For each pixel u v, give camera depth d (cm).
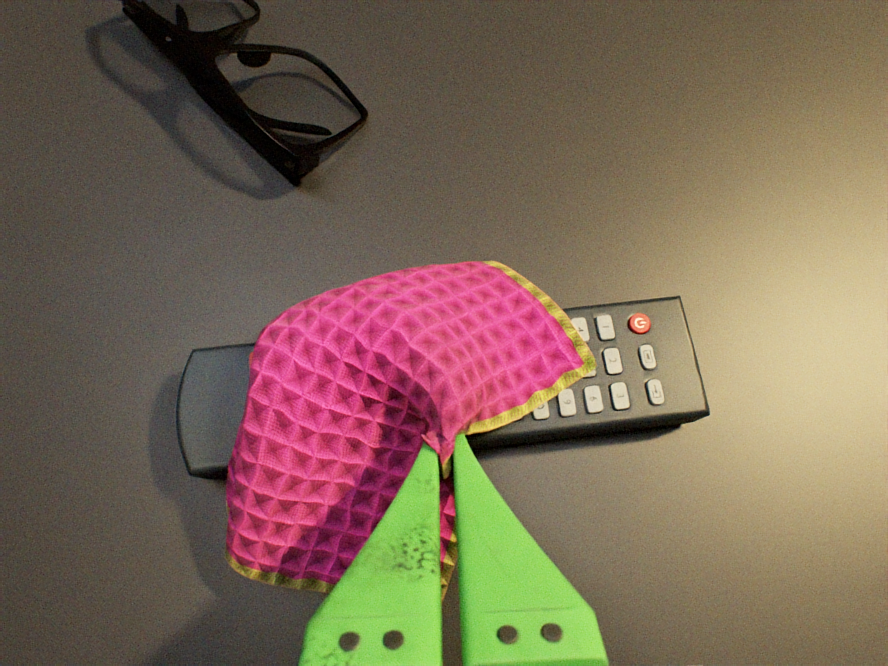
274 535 20.7
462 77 30.7
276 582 21.1
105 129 29.8
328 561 21.6
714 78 30.7
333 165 29.0
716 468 24.2
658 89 30.4
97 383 25.4
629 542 23.2
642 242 27.5
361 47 31.4
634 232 27.7
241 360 23.3
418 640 12.5
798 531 23.3
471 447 23.4
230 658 21.9
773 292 26.7
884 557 23.0
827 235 27.6
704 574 22.8
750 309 26.4
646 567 22.9
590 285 26.8
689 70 30.8
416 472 17.7
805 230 27.7
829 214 28.0
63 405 25.1
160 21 27.0
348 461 21.2
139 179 28.8
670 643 22.0
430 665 12.0
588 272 27.1
